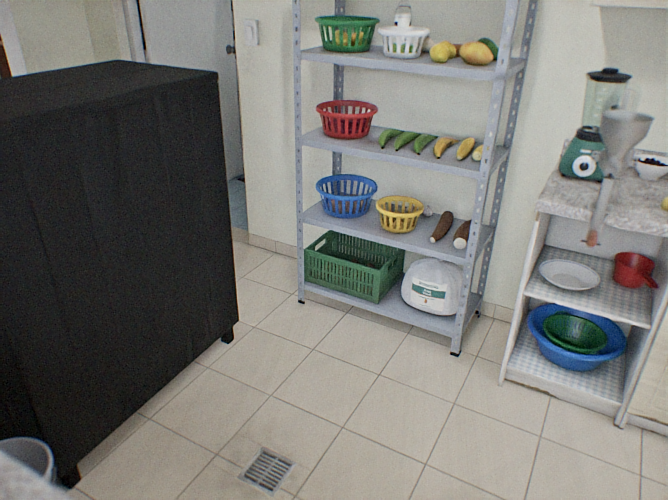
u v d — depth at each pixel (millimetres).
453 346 2325
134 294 1741
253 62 2684
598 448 1905
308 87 2585
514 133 2191
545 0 1940
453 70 1832
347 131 2237
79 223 1480
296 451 1866
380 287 2463
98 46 3186
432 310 2388
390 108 2418
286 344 2393
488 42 1949
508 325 2553
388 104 2415
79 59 3162
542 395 2136
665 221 1573
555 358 2101
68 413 1606
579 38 1937
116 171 1554
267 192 3005
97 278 1584
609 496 1732
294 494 1715
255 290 2789
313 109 2622
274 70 2641
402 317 2405
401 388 2156
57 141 1360
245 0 2557
